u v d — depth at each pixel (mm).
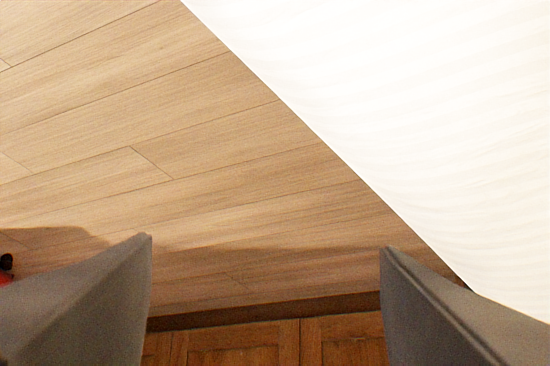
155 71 1451
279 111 1498
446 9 372
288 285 2240
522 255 566
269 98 1467
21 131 1723
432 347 94
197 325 2515
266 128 1556
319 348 2108
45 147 1769
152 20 1326
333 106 452
